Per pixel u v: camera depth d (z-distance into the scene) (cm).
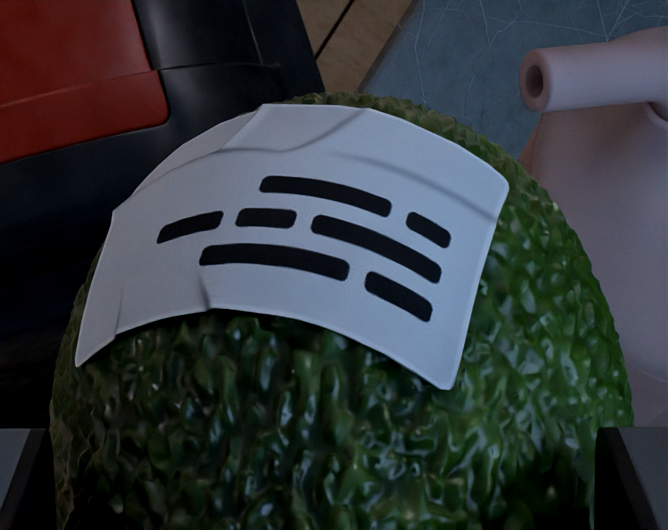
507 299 18.1
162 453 17.5
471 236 18.3
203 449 17.2
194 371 17.6
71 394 19.5
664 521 15.4
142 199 20.1
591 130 38.6
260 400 17.3
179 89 89.0
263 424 17.1
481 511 17.1
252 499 16.7
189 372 17.7
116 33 89.9
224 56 92.1
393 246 18.0
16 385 111.6
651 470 16.4
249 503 16.6
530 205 19.4
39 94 87.6
